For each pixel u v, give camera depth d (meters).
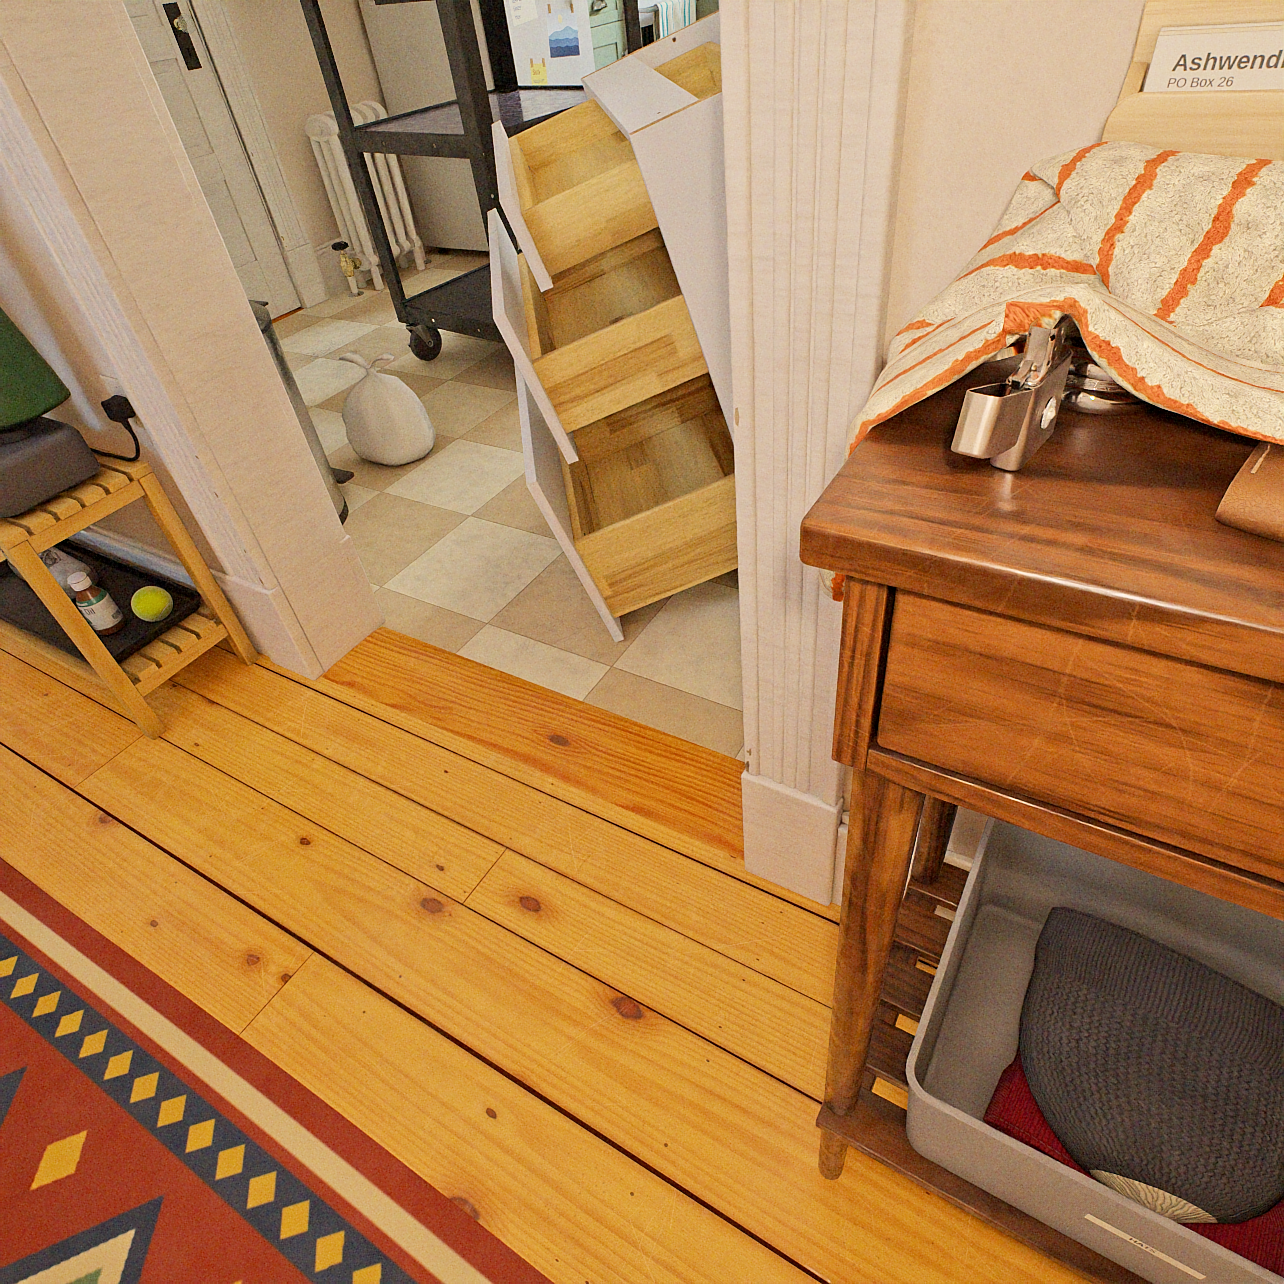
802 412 0.653
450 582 1.737
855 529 0.298
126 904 1.201
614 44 3.570
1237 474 0.271
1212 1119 0.629
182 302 1.141
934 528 0.293
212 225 1.152
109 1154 0.940
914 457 0.331
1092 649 0.292
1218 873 0.325
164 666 1.439
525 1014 1.019
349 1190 0.888
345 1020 1.036
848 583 0.331
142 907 1.195
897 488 0.315
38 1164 0.939
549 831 1.226
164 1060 1.016
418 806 1.286
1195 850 0.324
